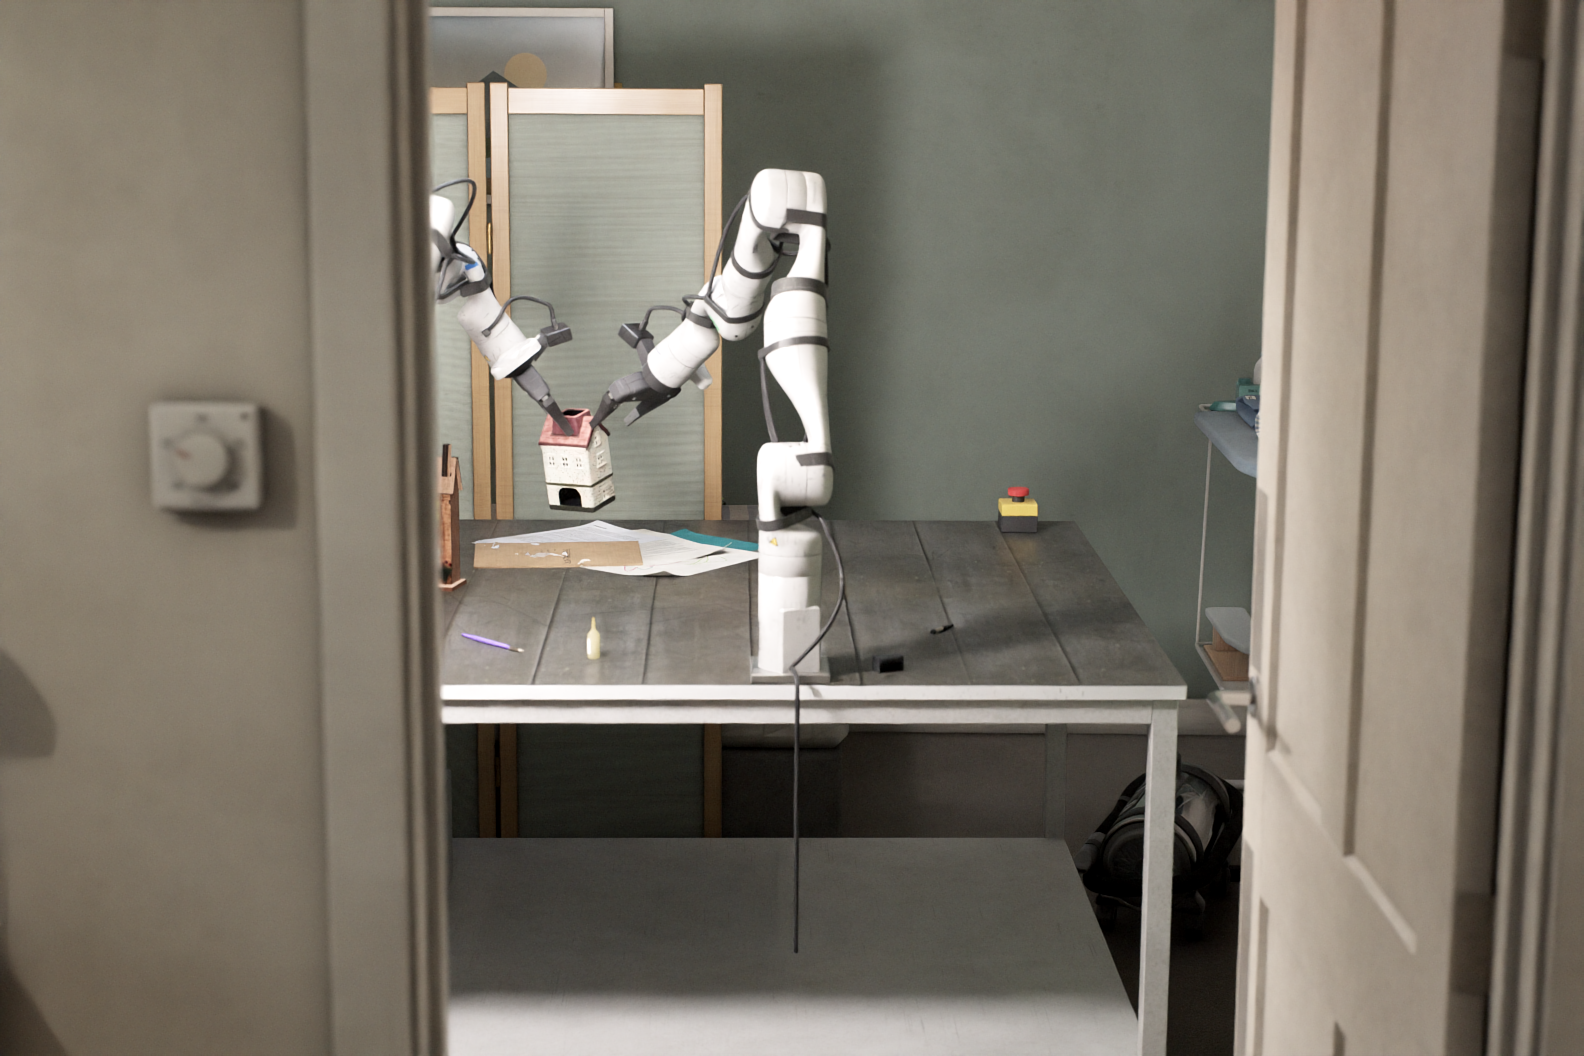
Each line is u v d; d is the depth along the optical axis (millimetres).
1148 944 3927
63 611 2166
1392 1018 2538
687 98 5114
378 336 2104
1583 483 2115
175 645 2171
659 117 5130
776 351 3853
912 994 4343
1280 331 3063
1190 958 5188
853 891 4858
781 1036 4159
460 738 5351
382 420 2117
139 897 2212
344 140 2076
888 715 3852
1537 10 2183
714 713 3846
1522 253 2224
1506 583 2277
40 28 2078
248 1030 2233
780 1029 4188
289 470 2142
